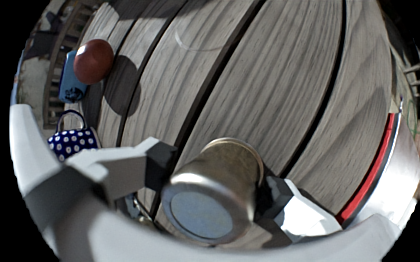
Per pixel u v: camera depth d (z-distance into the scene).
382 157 0.078
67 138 0.089
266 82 0.078
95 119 0.142
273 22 0.073
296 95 0.073
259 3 0.078
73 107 0.199
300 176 0.074
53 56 0.274
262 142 0.081
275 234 0.079
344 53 0.060
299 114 0.073
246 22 0.083
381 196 0.060
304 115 0.072
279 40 0.073
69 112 0.110
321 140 0.070
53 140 0.067
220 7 0.082
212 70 0.088
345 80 0.061
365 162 0.056
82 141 0.111
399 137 0.052
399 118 0.052
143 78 0.105
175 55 0.094
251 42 0.079
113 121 0.123
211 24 0.085
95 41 0.077
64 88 0.099
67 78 0.098
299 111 0.073
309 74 0.070
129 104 0.117
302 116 0.073
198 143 0.093
